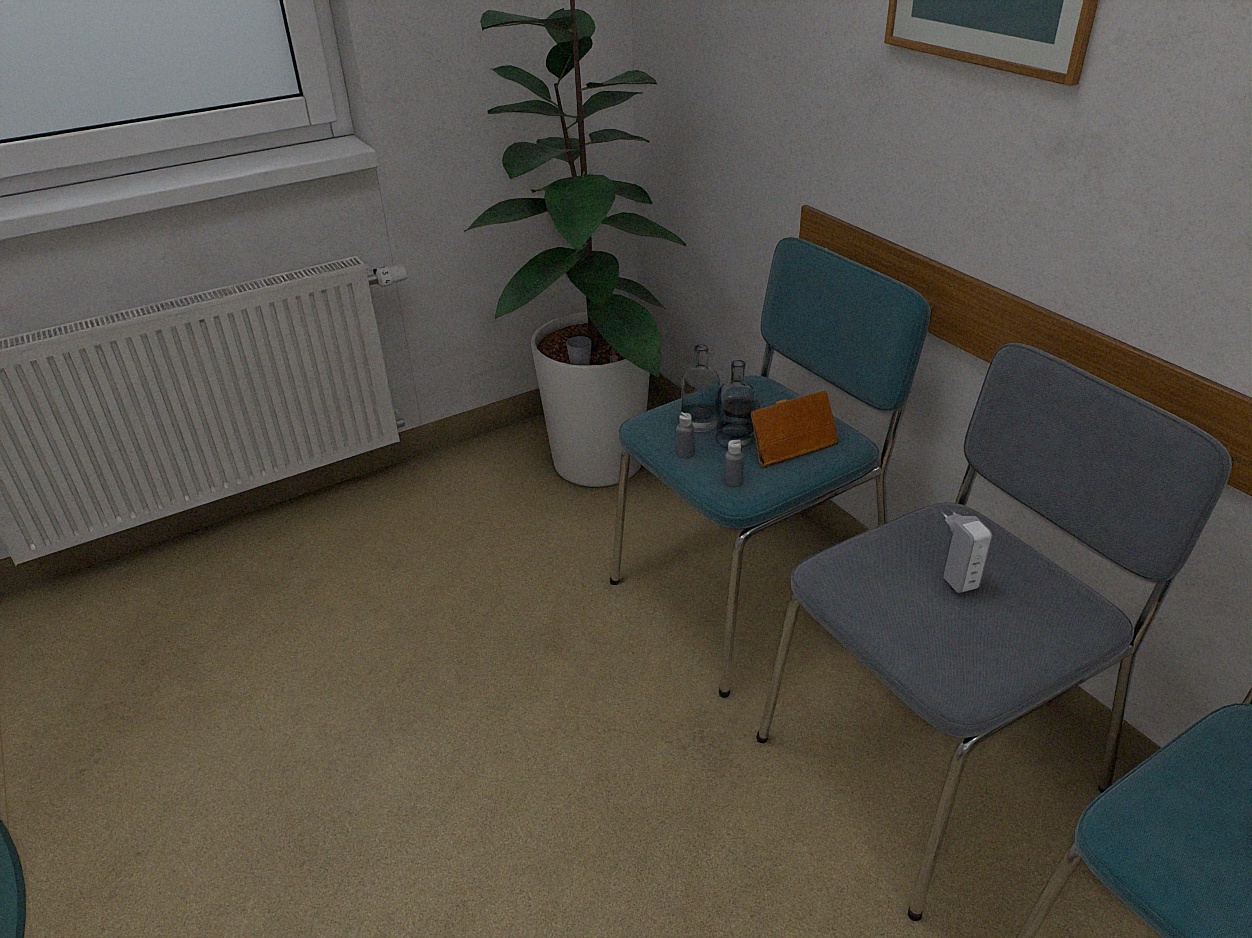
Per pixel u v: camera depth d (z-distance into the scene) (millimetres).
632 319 2428
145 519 2454
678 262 2789
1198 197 1446
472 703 2107
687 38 2407
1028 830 1813
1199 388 1525
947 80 1770
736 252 2523
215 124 2279
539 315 2906
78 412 2237
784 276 2148
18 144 2093
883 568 1714
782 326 2186
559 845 1814
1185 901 1184
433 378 2817
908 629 1586
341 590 2424
